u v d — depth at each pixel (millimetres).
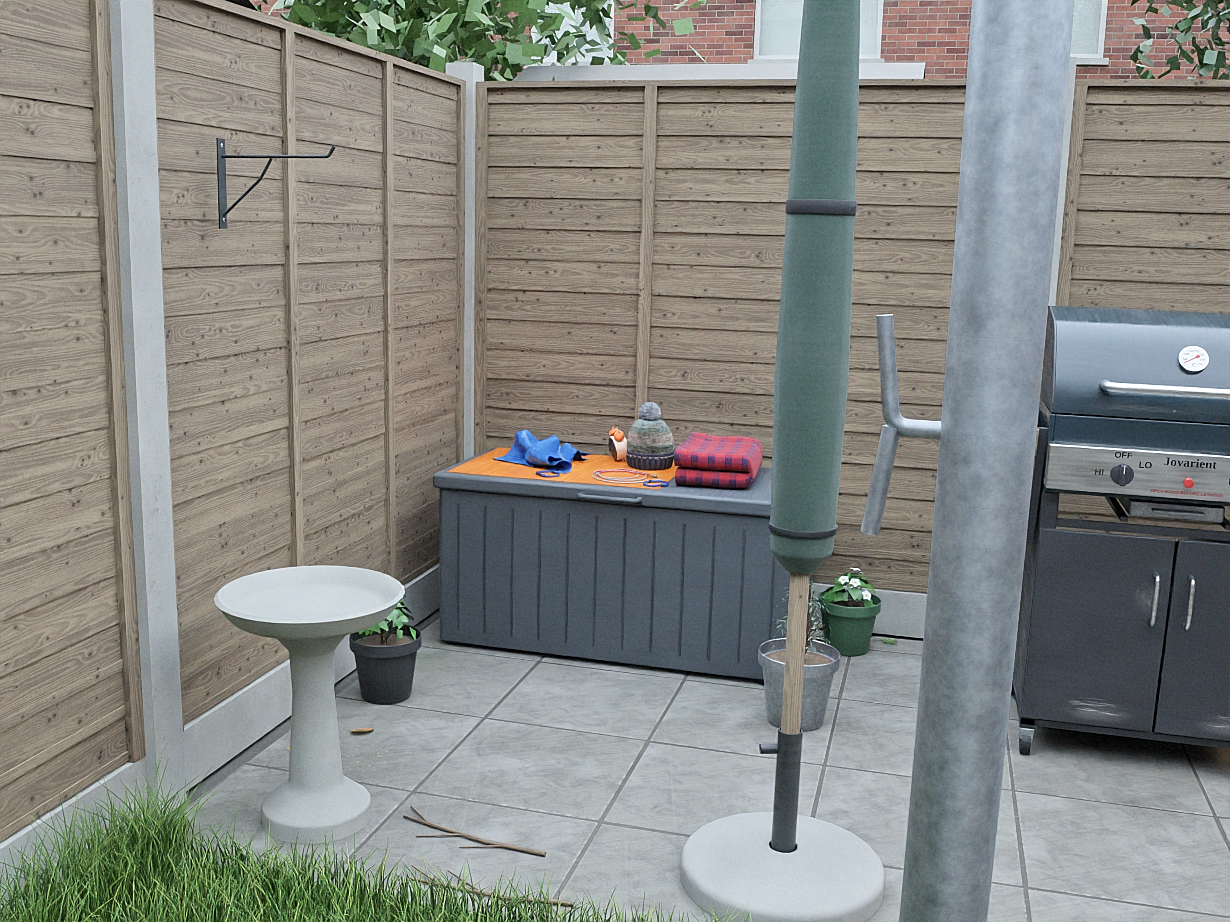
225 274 2759
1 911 1979
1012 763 2996
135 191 2358
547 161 4003
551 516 3568
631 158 3930
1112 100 3503
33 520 2211
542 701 3327
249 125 2798
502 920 2147
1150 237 3546
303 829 2505
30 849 2240
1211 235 3499
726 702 3352
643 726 3173
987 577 616
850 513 3940
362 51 3276
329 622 2355
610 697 3367
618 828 2624
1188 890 2407
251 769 2856
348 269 3336
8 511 2147
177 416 2618
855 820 2684
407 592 3854
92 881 2154
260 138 2853
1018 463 607
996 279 588
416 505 3910
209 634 2801
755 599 3442
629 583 3539
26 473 2184
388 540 3696
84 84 2248
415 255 3747
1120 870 2483
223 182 2640
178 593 2668
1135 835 2634
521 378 4166
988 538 612
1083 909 2333
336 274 3272
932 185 3690
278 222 2959
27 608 2208
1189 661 2874
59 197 2212
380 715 3199
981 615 620
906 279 3759
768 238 3854
